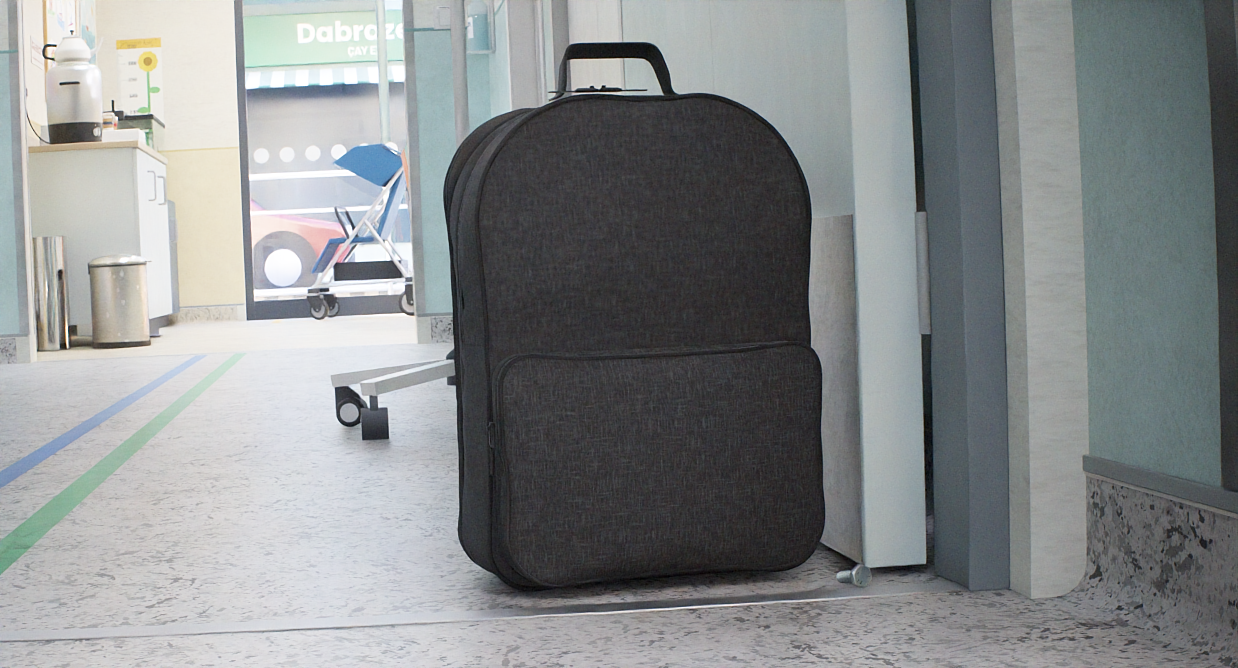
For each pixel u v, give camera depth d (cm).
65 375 614.8
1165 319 136.3
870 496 167.8
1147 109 137.0
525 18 636.9
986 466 157.8
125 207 875.9
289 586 178.6
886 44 165.2
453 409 391.9
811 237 181.7
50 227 874.7
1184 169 131.3
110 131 1049.0
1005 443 157.8
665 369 165.1
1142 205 139.3
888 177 166.0
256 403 436.8
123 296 846.1
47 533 223.3
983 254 156.6
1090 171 149.3
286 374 557.5
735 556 167.3
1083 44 148.7
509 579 167.5
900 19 165.1
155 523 228.8
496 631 152.3
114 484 275.0
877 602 156.3
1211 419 129.2
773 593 162.0
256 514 233.6
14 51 720.1
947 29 156.2
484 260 165.4
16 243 725.3
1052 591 153.7
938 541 166.9
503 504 165.1
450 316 735.5
